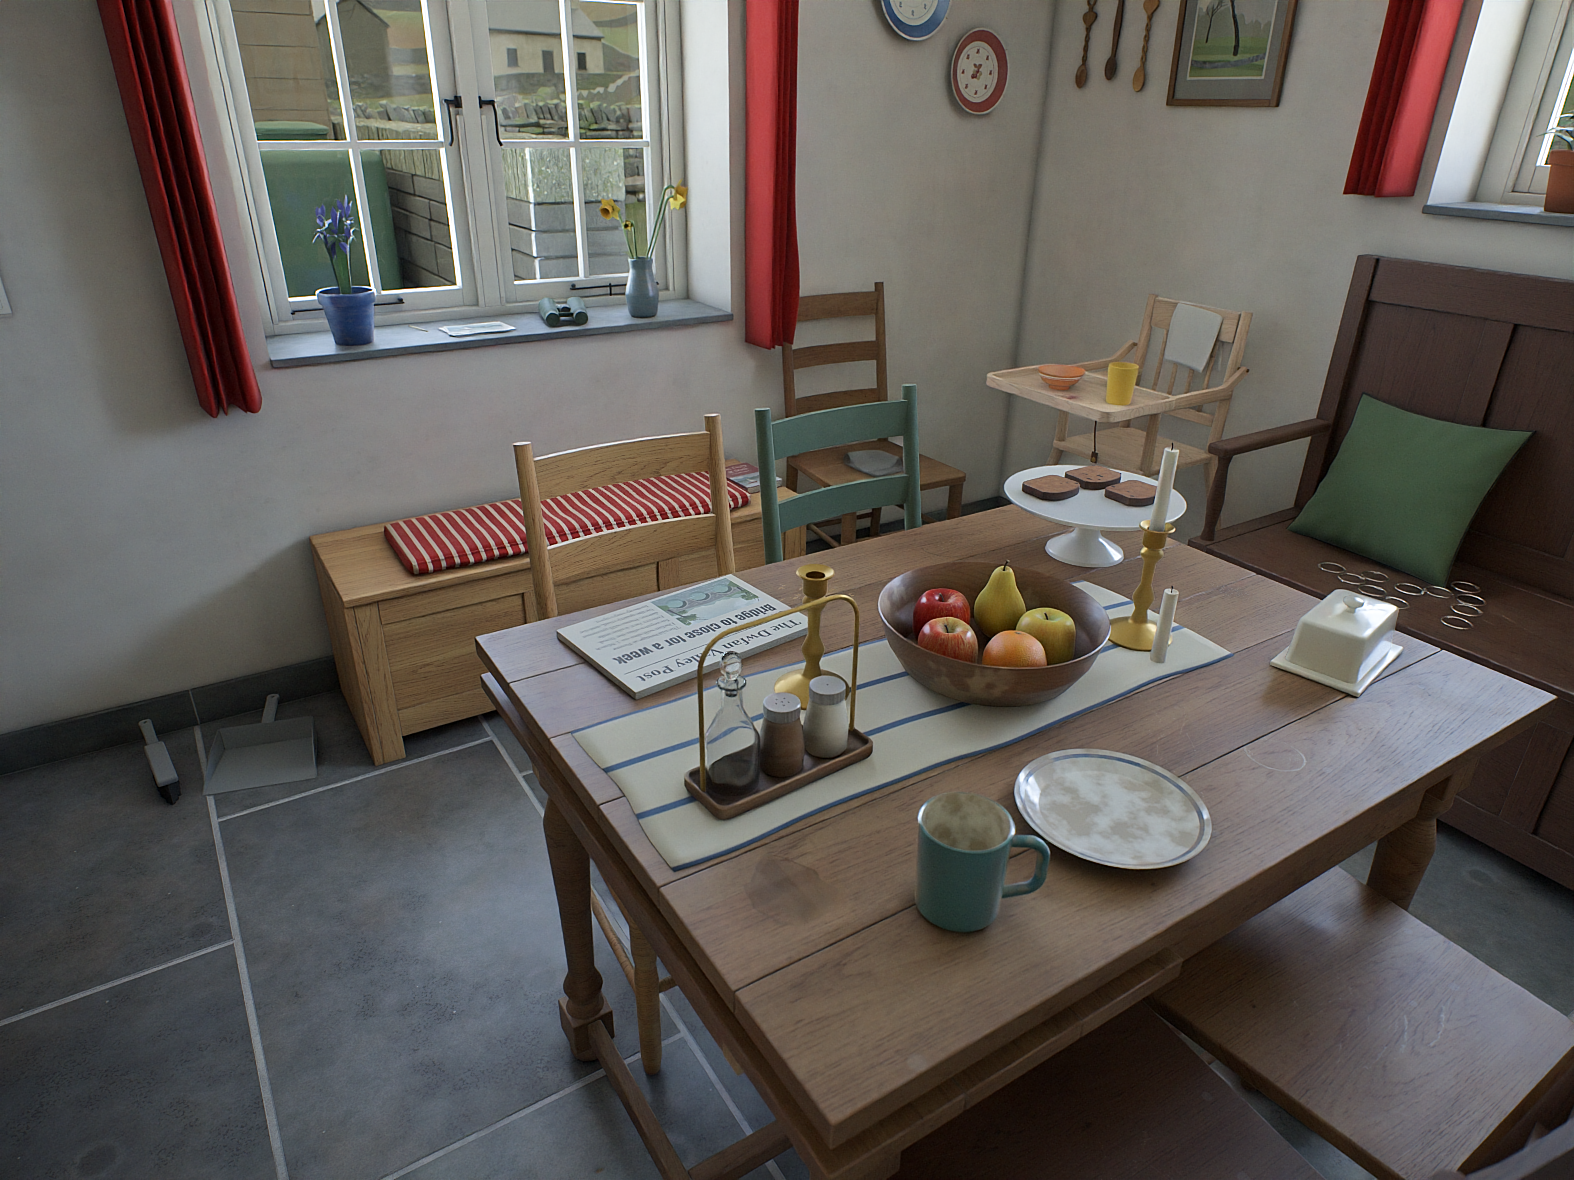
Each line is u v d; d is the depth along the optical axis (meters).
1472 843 2.150
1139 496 1.537
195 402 2.216
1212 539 2.472
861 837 0.980
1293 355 2.665
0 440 2.053
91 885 1.970
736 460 3.007
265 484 2.358
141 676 2.372
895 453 3.043
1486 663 1.961
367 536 2.443
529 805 2.215
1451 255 2.295
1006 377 2.702
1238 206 2.700
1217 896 0.915
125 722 2.379
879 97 2.842
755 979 0.820
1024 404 3.534
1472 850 2.129
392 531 2.383
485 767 2.339
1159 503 1.271
